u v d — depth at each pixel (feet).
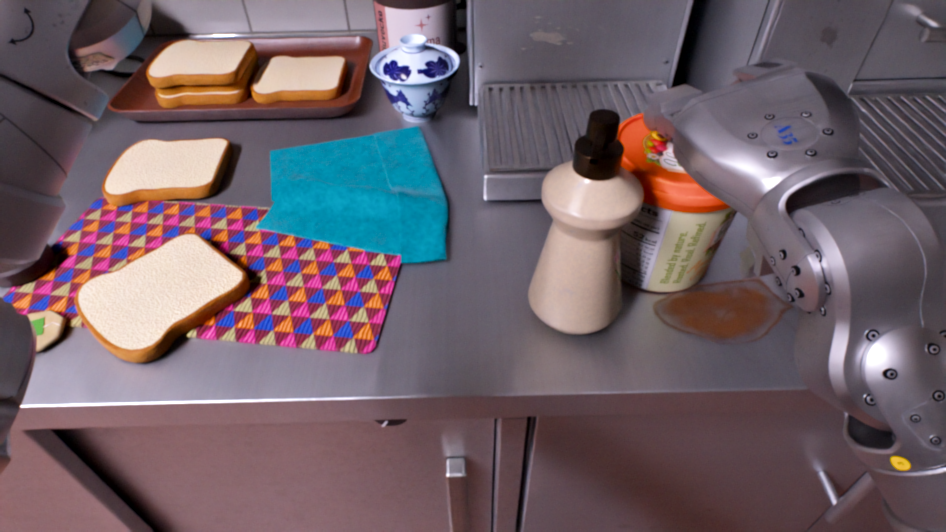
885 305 0.778
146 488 2.253
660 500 2.081
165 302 1.516
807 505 2.127
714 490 2.029
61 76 0.571
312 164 2.042
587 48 2.112
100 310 1.500
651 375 1.386
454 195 1.910
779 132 0.952
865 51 1.763
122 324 1.464
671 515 2.176
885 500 0.905
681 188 1.307
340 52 2.659
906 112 1.762
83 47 0.590
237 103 2.351
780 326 1.487
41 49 0.550
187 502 2.347
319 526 2.538
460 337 1.480
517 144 1.886
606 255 1.309
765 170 0.926
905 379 0.760
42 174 0.595
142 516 2.436
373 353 1.449
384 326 1.512
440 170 2.014
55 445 1.897
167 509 2.391
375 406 1.379
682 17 2.039
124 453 2.057
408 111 2.170
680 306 1.537
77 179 2.016
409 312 1.545
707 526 2.254
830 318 0.817
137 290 1.549
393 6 2.223
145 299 1.525
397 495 2.331
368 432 1.980
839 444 1.807
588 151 1.178
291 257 1.695
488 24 2.046
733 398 1.375
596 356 1.429
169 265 1.617
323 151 2.101
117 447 2.026
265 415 1.400
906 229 0.762
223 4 2.797
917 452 0.773
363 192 1.840
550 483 1.973
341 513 2.445
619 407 1.397
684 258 1.468
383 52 2.216
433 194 1.858
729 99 1.041
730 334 1.467
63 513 2.186
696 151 1.019
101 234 1.786
